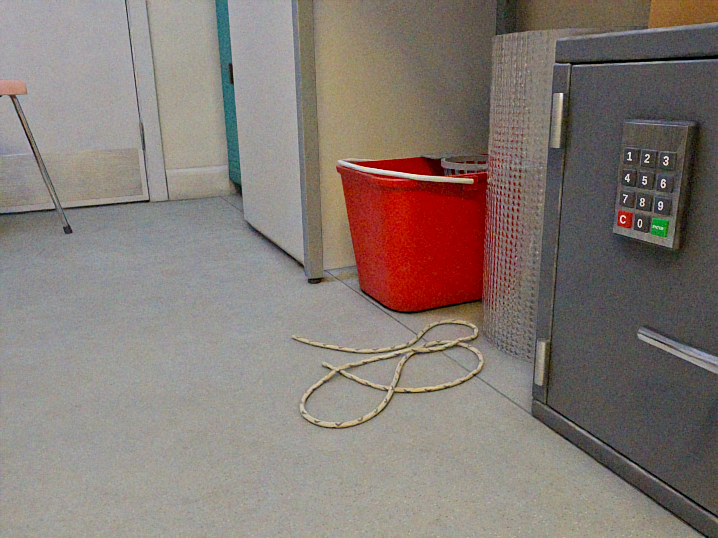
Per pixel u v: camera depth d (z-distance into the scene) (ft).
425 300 3.927
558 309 2.475
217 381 3.107
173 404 2.893
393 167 4.470
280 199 5.148
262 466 2.412
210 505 2.195
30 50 6.954
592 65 2.146
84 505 2.209
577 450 2.473
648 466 2.165
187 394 2.983
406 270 3.806
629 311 2.146
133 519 2.132
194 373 3.198
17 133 7.105
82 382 3.126
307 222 4.419
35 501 2.235
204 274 4.853
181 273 4.890
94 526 2.102
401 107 4.826
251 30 5.231
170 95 7.690
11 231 6.436
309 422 2.716
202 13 7.607
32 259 5.374
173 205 7.639
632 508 2.136
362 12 4.501
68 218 7.012
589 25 4.225
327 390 2.994
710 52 1.751
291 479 2.330
